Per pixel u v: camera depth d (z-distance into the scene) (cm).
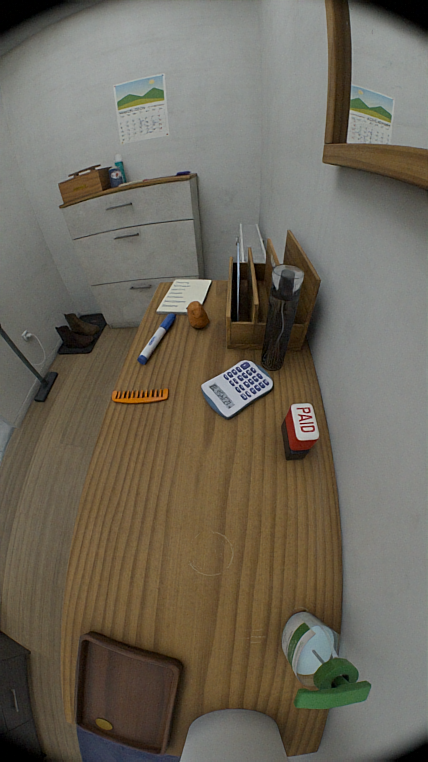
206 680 12.7
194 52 35.2
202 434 32.4
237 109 66.5
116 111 62.8
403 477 14.8
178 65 42.3
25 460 110.5
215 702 10.3
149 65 40.2
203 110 67.6
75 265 149.8
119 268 130.4
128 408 35.4
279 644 15.4
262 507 26.0
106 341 168.4
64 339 158.5
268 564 21.8
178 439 32.0
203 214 122.1
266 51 27.3
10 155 63.6
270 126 55.7
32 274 124.8
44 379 136.0
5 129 46.3
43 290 139.8
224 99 61.6
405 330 15.6
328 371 33.7
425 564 9.4
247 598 19.5
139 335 45.7
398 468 15.7
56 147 73.2
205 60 40.1
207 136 81.1
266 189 85.1
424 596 8.0
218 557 22.7
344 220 23.6
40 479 104.1
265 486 27.6
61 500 98.0
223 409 33.3
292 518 24.9
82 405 133.7
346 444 26.5
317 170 28.0
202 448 31.1
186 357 41.3
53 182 93.1
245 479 28.3
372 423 20.9
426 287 12.3
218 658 14.7
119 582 20.4
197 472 29.1
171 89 55.5
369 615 12.7
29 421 127.2
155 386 37.7
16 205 89.8
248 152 88.0
